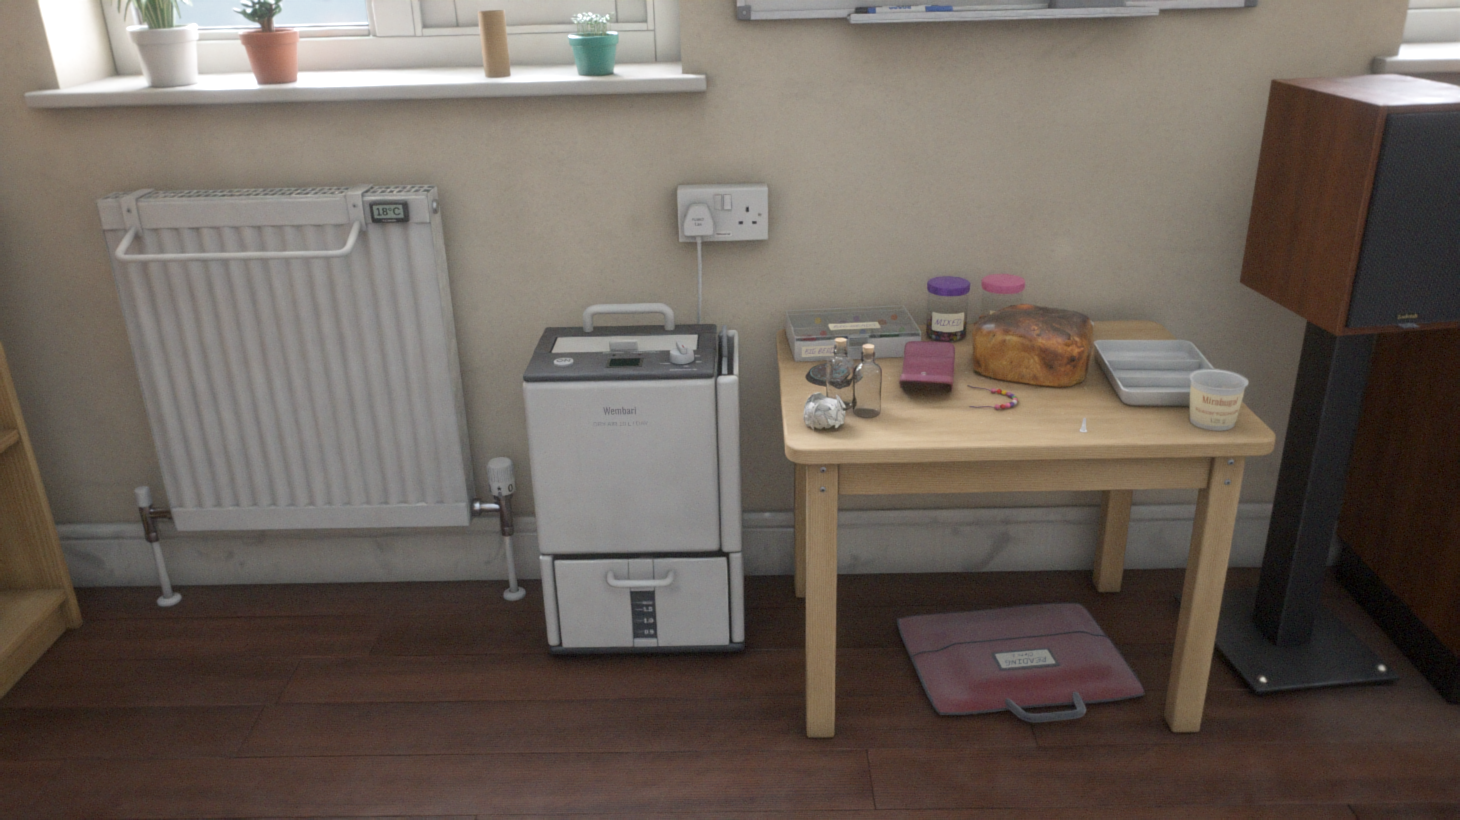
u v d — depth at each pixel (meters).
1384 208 1.502
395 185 1.871
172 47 1.814
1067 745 1.717
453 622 2.059
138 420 2.080
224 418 1.970
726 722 1.785
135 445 2.099
